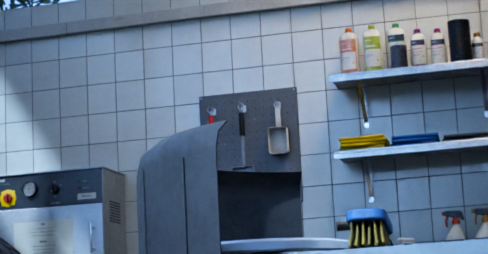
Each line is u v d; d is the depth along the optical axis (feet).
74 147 19.120
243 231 8.098
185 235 6.213
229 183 8.081
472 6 17.889
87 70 19.293
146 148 18.815
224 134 18.467
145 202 6.649
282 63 18.486
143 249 6.686
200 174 6.192
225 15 18.805
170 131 18.757
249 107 18.440
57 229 17.846
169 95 18.863
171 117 18.792
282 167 18.147
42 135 19.297
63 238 17.797
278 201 8.241
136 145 18.859
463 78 17.739
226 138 18.448
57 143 19.206
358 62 17.771
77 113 19.208
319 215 17.935
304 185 18.071
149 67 19.030
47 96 19.393
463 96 17.694
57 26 19.415
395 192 17.706
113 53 19.235
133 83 19.052
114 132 18.991
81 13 19.493
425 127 17.758
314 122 18.204
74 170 17.989
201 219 6.153
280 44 18.547
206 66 18.791
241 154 18.344
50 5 19.661
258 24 18.693
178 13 18.919
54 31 19.413
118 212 18.389
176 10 18.937
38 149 19.280
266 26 18.655
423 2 18.090
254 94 18.456
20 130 19.411
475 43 17.278
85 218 17.764
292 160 18.126
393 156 17.625
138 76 19.051
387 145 17.311
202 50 18.853
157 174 6.496
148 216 6.594
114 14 19.341
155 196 6.507
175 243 6.291
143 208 6.650
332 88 18.219
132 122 18.943
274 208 8.222
